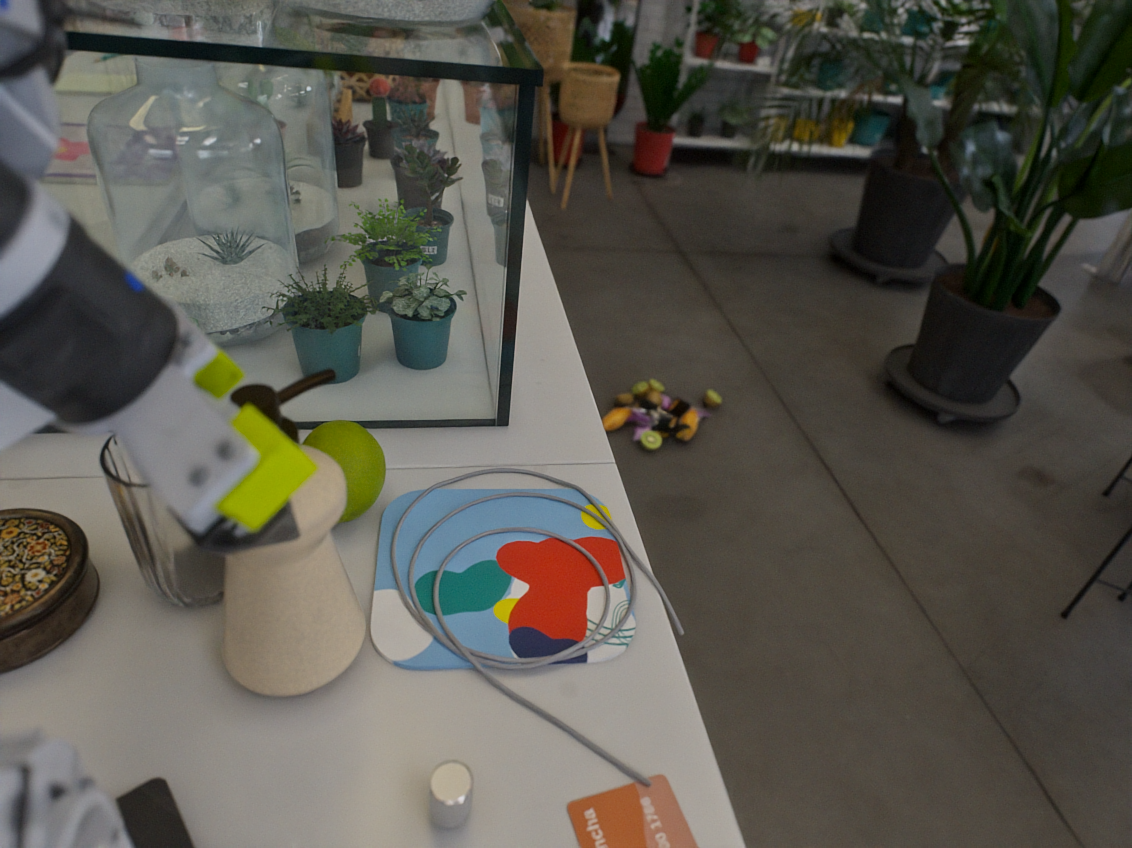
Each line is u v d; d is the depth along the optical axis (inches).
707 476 78.36
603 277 114.42
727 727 55.04
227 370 10.19
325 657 14.85
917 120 77.60
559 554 19.16
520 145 18.21
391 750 14.67
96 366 9.05
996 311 85.05
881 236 121.00
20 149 8.74
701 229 135.15
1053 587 70.73
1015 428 92.68
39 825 7.02
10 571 15.46
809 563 69.68
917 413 92.96
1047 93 72.46
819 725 56.02
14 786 6.60
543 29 132.83
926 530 75.30
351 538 19.01
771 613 64.29
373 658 16.28
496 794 14.20
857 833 49.78
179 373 9.68
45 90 8.73
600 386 89.90
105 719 14.53
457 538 19.22
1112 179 70.49
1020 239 79.05
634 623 17.65
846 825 50.13
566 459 22.53
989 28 99.80
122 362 9.27
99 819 8.11
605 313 105.06
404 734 14.96
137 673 15.38
